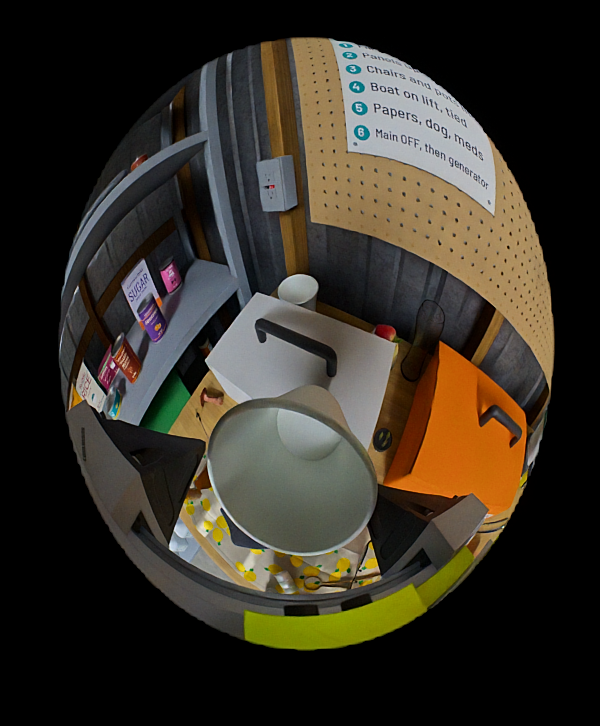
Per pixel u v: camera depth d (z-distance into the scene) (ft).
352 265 1.553
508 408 0.462
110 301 1.229
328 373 0.889
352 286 1.699
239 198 1.705
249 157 1.279
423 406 0.764
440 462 0.507
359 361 0.932
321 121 0.634
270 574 0.555
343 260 1.567
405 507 0.174
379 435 0.928
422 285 1.226
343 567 0.567
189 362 3.195
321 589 0.479
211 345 2.997
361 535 0.680
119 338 0.982
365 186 0.818
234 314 3.572
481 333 0.872
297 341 0.868
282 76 0.453
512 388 0.804
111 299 1.241
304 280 1.430
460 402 0.610
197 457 0.241
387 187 0.745
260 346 1.045
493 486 0.286
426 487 0.522
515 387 0.757
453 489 0.423
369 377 0.876
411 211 0.747
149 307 1.175
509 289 0.455
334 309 1.638
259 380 0.922
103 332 1.146
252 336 1.093
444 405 0.627
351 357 0.950
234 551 0.630
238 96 0.708
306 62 0.261
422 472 0.520
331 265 1.676
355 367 0.915
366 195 0.853
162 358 1.258
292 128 0.879
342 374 0.902
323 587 0.488
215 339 3.280
